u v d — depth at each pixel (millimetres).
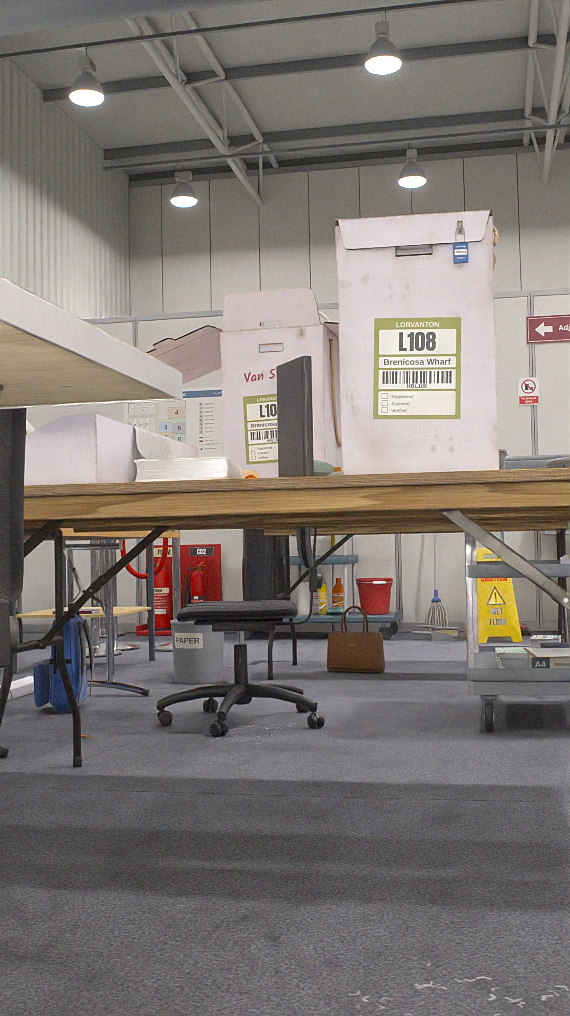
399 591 7842
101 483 1771
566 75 17702
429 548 7812
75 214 20313
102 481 1817
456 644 6757
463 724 3775
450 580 7775
